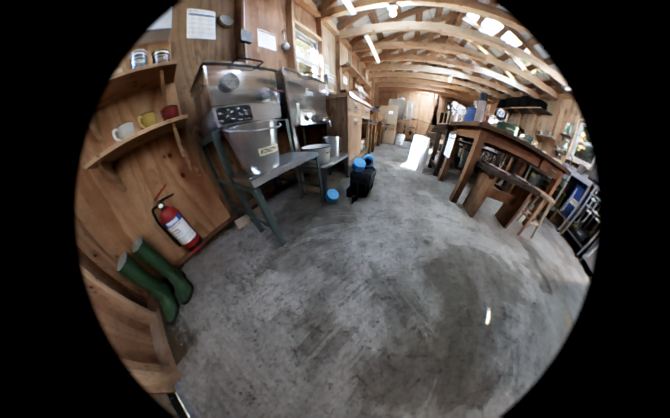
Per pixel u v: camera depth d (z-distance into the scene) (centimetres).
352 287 47.9
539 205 31.6
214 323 30.0
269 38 50.0
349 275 52.4
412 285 45.4
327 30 89.5
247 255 60.8
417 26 56.4
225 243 67.0
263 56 58.3
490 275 37.9
